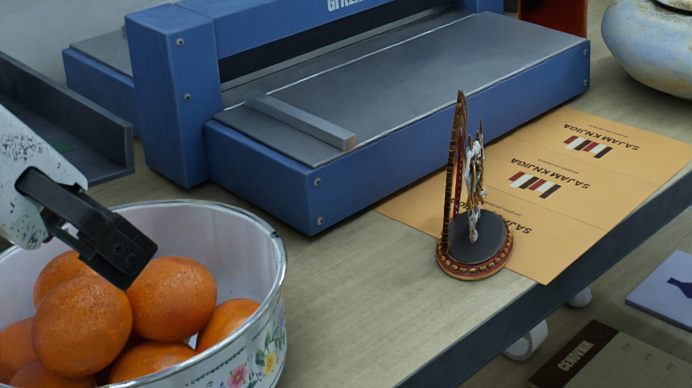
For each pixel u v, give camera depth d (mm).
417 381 696
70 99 880
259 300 749
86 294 603
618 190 933
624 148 1016
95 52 1091
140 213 750
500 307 763
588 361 1692
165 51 886
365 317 753
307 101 959
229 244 752
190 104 911
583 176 960
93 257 552
